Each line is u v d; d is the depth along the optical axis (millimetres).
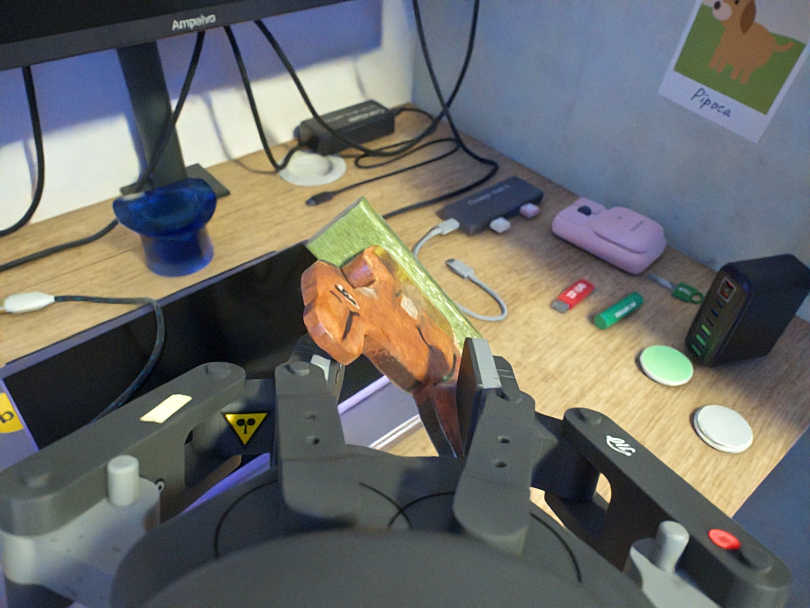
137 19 394
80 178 599
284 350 436
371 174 679
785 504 636
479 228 595
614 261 564
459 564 57
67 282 526
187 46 596
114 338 438
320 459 102
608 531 128
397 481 112
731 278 431
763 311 438
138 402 125
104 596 94
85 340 448
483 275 555
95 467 103
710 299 455
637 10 539
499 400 147
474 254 578
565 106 641
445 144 738
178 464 125
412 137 748
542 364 477
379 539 59
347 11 691
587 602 60
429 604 52
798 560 653
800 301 442
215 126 663
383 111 730
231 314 461
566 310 520
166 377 413
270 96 687
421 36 602
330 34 693
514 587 56
